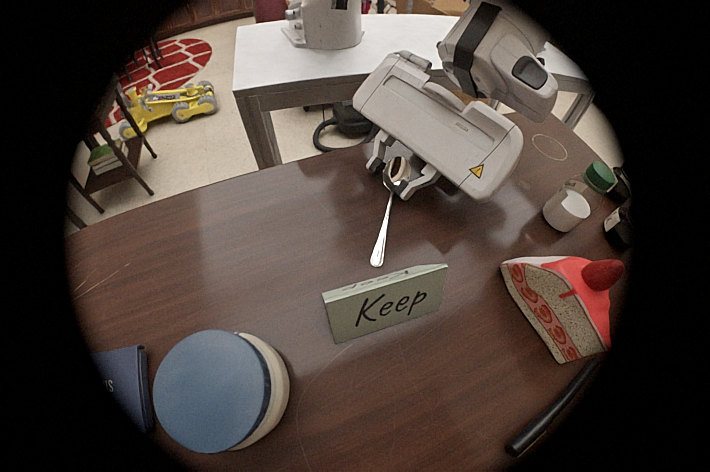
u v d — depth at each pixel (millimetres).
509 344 210
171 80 1932
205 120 1604
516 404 183
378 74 276
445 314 224
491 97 256
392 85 271
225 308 221
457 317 223
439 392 190
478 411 182
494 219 283
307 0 433
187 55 2222
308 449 167
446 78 492
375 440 172
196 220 271
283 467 160
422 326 218
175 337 205
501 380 194
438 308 223
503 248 262
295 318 219
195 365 140
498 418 178
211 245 255
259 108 447
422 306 214
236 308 222
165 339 204
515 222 282
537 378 193
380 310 199
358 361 202
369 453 167
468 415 180
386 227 265
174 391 131
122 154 1006
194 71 2006
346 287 221
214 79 1923
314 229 269
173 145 1467
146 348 198
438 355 205
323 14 448
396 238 266
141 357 185
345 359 203
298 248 256
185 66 2075
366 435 173
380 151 294
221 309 221
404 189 275
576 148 369
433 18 670
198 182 1300
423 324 219
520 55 186
